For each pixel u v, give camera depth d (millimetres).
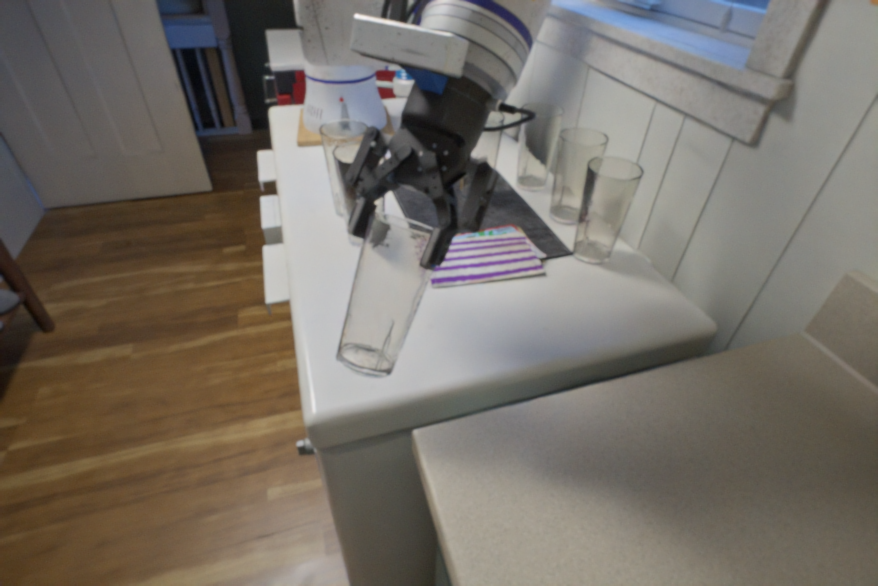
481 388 564
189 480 1348
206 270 2102
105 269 2085
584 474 451
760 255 673
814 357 581
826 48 548
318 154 1039
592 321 646
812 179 587
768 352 585
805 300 622
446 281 695
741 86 628
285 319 1874
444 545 411
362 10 473
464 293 684
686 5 831
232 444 1441
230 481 1350
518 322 640
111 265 2108
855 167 540
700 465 463
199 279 2051
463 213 403
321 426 516
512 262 729
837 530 418
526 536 405
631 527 414
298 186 921
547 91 1134
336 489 608
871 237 537
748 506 432
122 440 1440
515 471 452
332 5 468
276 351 1741
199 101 4671
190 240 2279
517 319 644
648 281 720
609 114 933
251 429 1483
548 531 409
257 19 4401
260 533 1242
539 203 898
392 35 343
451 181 429
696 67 690
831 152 561
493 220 836
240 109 3219
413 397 542
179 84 2287
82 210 2461
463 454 464
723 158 703
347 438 542
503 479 445
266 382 1628
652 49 764
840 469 464
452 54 328
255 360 1704
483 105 409
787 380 551
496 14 377
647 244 892
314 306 652
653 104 818
